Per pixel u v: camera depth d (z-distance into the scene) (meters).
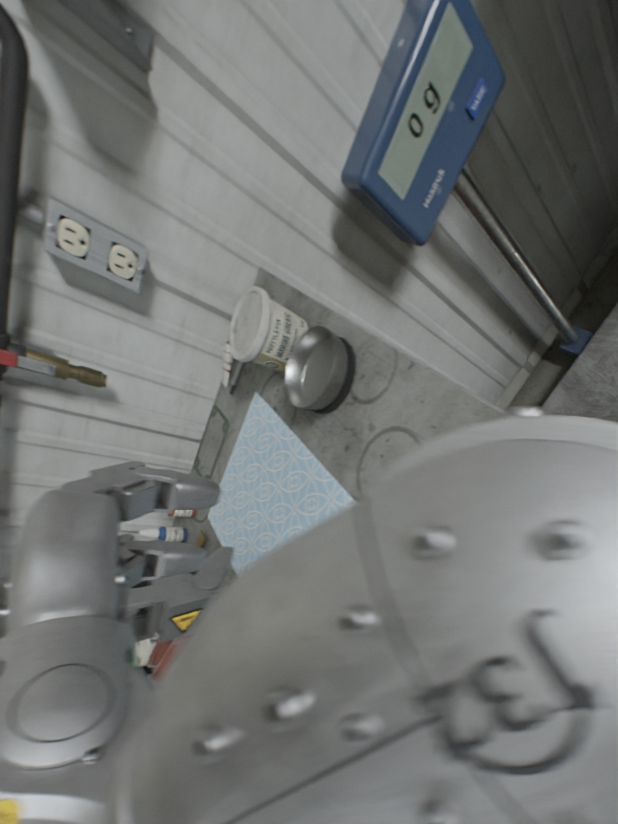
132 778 0.095
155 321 0.580
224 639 0.069
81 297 0.518
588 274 1.031
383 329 0.805
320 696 0.055
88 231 0.459
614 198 0.918
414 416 0.358
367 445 0.400
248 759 0.063
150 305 0.566
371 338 0.404
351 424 0.419
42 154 0.428
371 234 0.669
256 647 0.063
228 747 0.066
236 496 0.598
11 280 0.446
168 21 0.413
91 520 0.181
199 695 0.071
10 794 0.103
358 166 0.509
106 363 0.580
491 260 0.843
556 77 0.674
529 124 0.700
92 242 0.455
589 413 0.981
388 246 0.696
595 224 0.941
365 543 0.055
